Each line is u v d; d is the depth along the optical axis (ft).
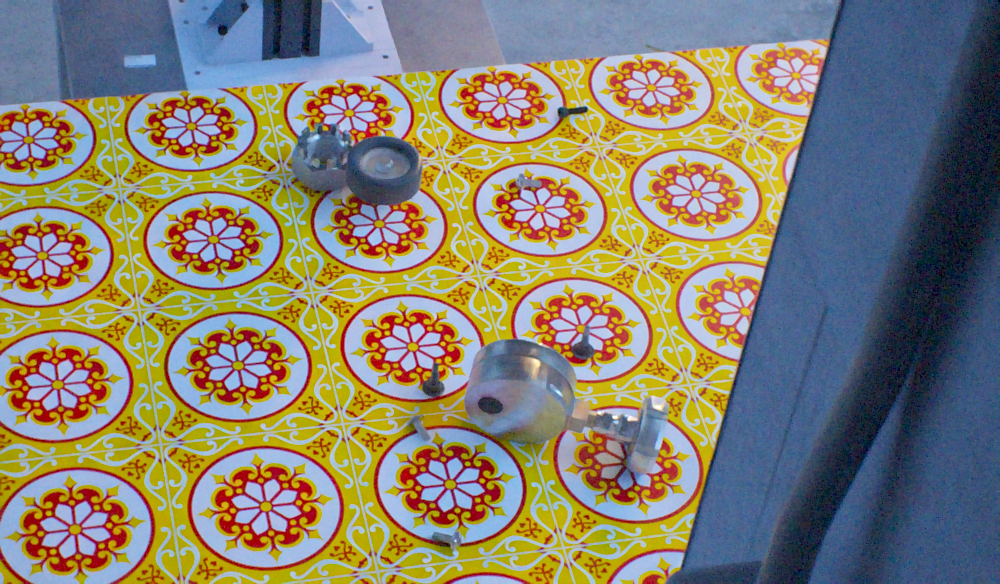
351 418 4.953
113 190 5.416
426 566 4.676
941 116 1.750
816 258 2.215
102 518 4.700
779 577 2.191
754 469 2.467
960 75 1.706
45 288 5.164
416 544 4.716
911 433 2.018
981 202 1.821
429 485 4.834
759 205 5.560
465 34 7.171
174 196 5.418
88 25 7.055
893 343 1.923
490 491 4.835
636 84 5.860
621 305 5.272
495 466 4.887
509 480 4.861
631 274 5.349
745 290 5.341
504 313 5.223
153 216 5.363
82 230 5.310
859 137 2.064
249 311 5.163
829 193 2.152
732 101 5.841
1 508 4.698
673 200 5.549
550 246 5.396
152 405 4.935
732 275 5.374
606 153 5.655
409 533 4.735
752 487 2.480
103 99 5.652
